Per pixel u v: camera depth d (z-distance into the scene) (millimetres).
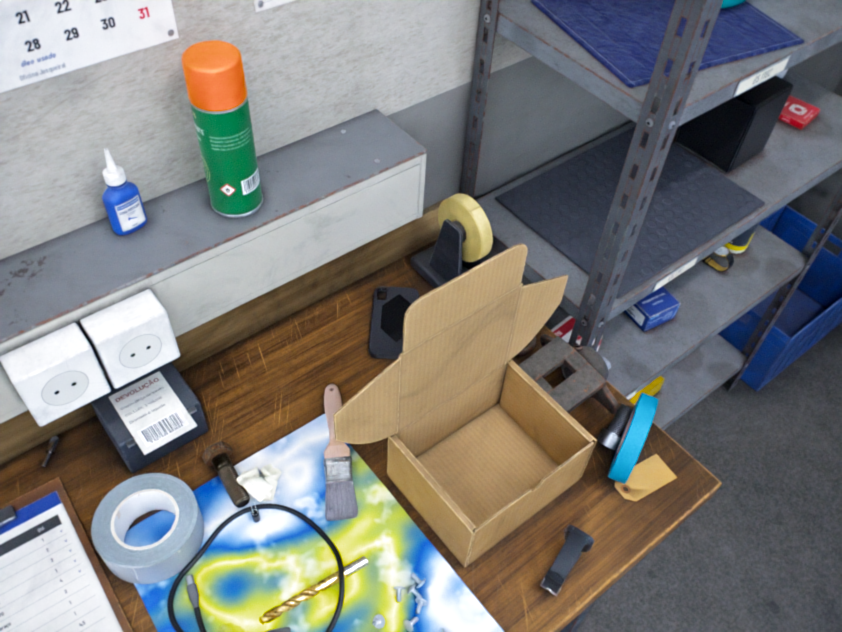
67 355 805
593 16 1066
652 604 1891
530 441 1117
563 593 975
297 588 961
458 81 1169
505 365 1082
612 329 1737
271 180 978
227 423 1114
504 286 923
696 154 1506
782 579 1950
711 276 1865
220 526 1002
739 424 2254
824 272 2513
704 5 810
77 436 1087
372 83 1058
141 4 782
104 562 971
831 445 2223
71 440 1083
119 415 1026
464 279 850
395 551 999
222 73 784
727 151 1447
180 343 1128
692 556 1978
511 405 1124
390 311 1257
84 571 959
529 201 1388
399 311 1258
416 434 1037
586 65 988
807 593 1929
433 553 1000
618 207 1049
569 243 1321
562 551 936
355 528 1017
